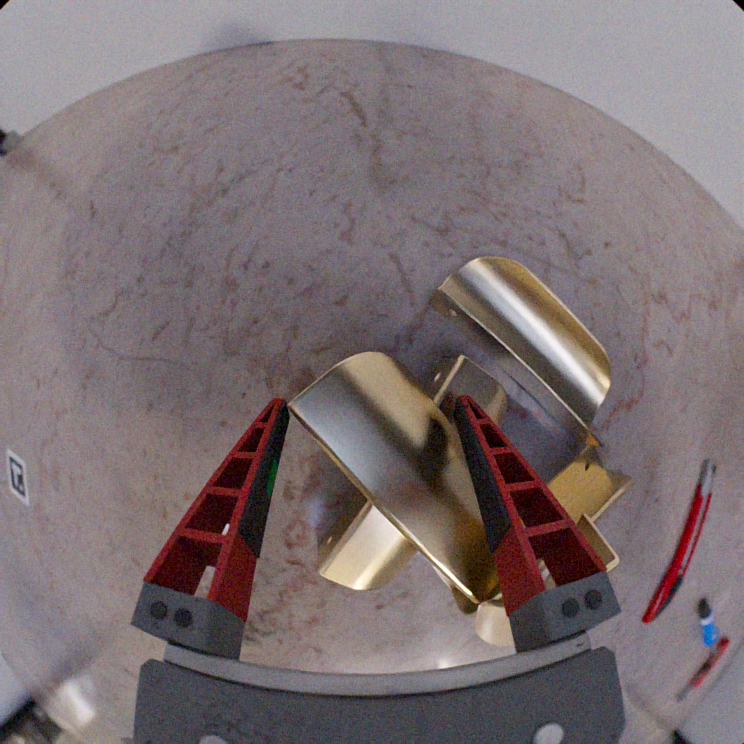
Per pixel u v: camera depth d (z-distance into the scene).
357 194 0.159
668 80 0.089
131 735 0.121
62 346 0.150
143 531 0.146
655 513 0.154
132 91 0.163
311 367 0.153
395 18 0.139
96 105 0.162
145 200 0.156
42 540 0.140
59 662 0.126
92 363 0.150
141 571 0.144
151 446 0.149
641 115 0.147
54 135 0.159
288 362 0.153
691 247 0.167
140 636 0.139
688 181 0.174
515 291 0.148
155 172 0.157
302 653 0.144
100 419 0.148
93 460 0.147
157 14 0.094
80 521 0.143
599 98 0.158
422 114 0.164
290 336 0.154
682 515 0.154
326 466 0.151
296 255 0.156
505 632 0.099
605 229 0.163
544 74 0.161
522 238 0.160
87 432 0.147
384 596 0.148
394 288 0.156
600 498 0.133
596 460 0.153
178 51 0.153
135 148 0.158
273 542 0.148
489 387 0.132
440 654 0.146
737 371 0.163
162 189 0.157
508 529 0.069
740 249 0.173
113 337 0.151
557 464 0.154
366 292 0.156
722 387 0.161
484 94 0.167
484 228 0.159
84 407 0.148
